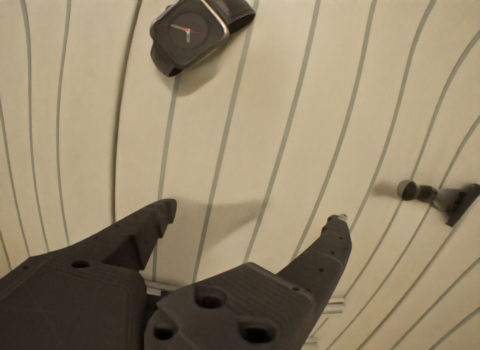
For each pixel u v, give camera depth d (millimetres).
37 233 269
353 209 217
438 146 188
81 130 211
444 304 259
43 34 180
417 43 160
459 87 169
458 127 180
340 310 242
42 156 226
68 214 248
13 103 207
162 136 208
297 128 197
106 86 196
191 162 214
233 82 189
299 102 190
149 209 96
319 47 173
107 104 201
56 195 241
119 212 238
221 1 127
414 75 170
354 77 178
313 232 229
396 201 211
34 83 198
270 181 213
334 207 218
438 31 156
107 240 71
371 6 155
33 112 209
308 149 202
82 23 176
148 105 199
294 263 63
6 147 226
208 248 243
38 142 220
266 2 164
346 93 183
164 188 224
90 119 207
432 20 154
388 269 242
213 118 200
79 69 191
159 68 156
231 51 181
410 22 156
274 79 185
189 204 228
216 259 248
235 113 197
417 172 199
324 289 53
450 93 171
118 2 169
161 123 204
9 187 247
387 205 214
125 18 174
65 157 223
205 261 250
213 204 226
